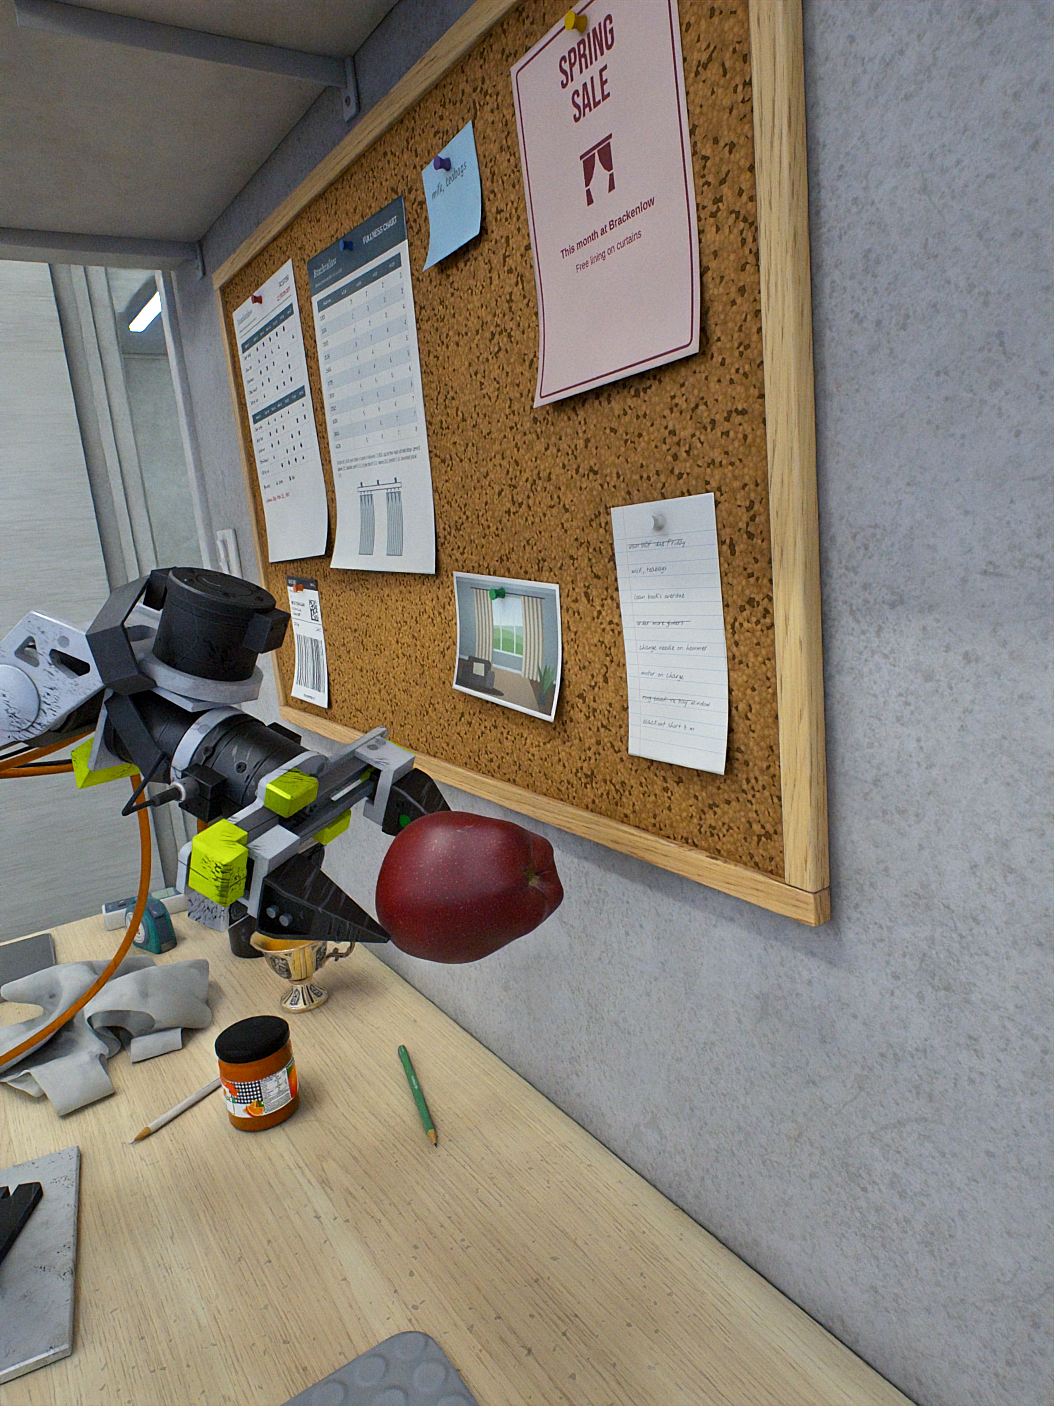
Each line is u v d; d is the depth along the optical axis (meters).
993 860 0.412
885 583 0.431
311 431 0.947
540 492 0.631
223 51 0.703
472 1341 0.578
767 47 0.410
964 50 0.357
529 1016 0.817
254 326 1.027
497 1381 0.549
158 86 0.768
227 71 0.755
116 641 0.461
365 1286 0.628
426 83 0.641
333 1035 0.948
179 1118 0.835
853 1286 0.539
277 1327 0.602
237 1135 0.802
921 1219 0.486
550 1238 0.654
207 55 0.697
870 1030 0.491
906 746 0.439
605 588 0.591
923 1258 0.490
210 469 1.318
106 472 2.191
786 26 0.403
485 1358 0.565
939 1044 0.456
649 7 0.468
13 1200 0.721
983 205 0.362
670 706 0.557
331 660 1.028
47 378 2.063
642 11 0.473
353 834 1.109
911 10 0.371
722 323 0.469
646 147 0.488
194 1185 0.744
